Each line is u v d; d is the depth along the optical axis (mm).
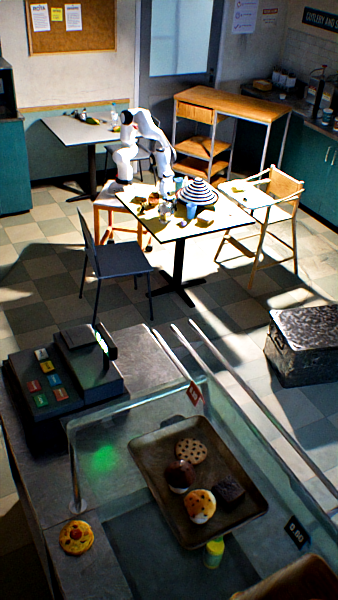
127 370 2211
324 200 5046
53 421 1847
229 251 4738
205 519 1178
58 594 2109
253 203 3865
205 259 4607
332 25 5194
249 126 5945
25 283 4172
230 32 5529
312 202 5200
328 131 4779
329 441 3098
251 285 4239
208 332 3824
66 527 1625
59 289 4135
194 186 3671
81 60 4982
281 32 5814
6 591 2333
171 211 3496
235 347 3711
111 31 4940
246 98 5158
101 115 5236
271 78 5968
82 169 5637
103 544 1611
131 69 5260
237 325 3907
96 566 1557
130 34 5055
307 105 5382
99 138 4735
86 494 1742
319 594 1100
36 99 4996
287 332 3331
